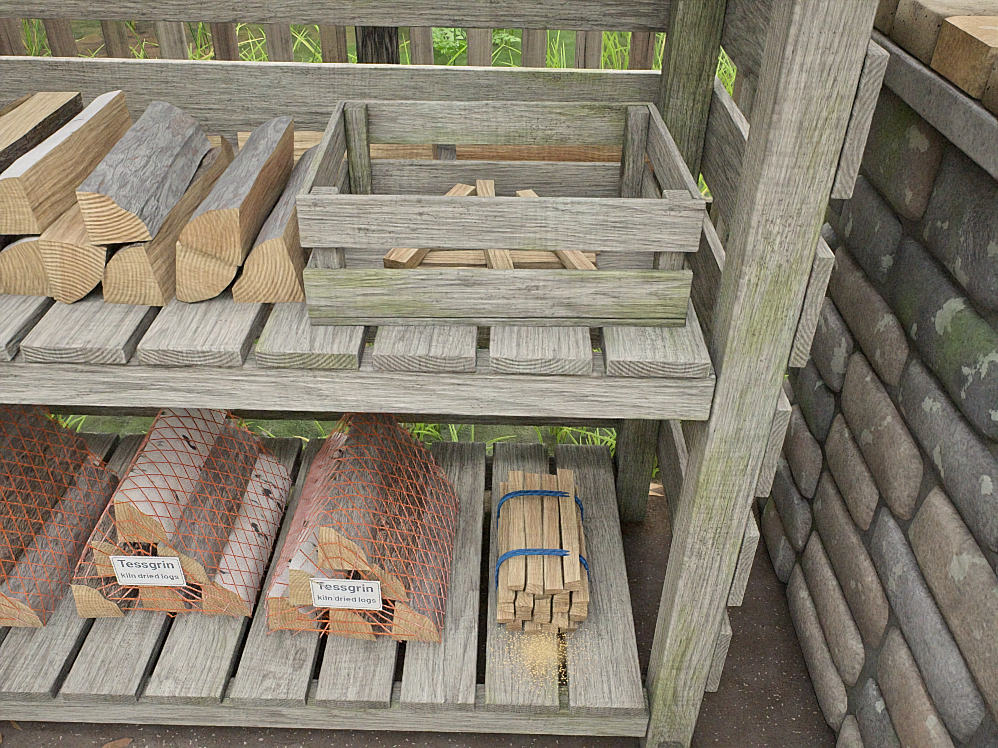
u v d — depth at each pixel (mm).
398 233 771
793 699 1247
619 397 819
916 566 973
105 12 1118
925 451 949
